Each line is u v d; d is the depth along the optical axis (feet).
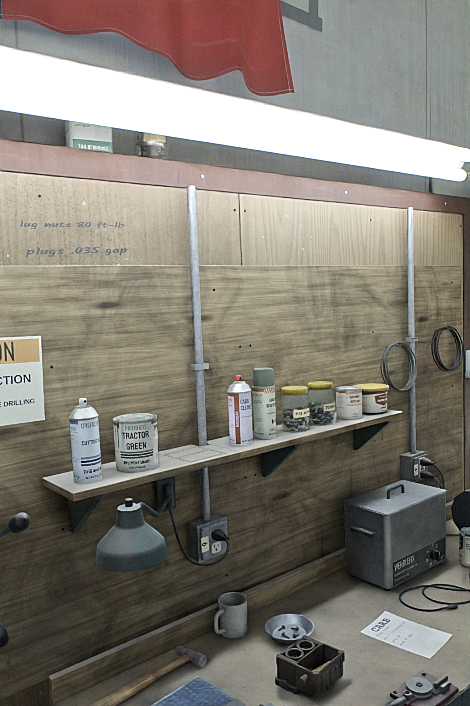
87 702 4.770
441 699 4.577
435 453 8.348
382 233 7.401
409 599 6.146
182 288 5.618
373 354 7.404
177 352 5.618
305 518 6.796
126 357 5.288
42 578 4.909
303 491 6.755
